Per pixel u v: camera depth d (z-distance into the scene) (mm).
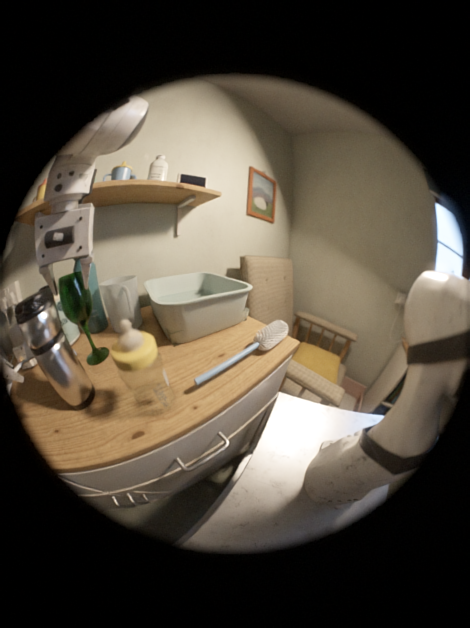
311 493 98
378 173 336
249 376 263
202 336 367
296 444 217
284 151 668
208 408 195
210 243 660
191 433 176
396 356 570
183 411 184
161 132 227
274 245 1004
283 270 915
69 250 114
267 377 298
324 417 268
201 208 550
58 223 74
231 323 420
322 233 898
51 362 80
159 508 204
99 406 144
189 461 223
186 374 255
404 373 393
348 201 641
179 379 242
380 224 532
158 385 159
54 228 72
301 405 313
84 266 156
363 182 474
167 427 154
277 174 740
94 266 283
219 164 482
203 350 325
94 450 74
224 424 245
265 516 73
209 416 189
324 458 147
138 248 448
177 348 323
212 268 725
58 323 103
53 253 90
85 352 243
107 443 96
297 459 183
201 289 619
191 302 289
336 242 841
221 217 638
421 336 60
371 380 801
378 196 445
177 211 478
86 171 57
